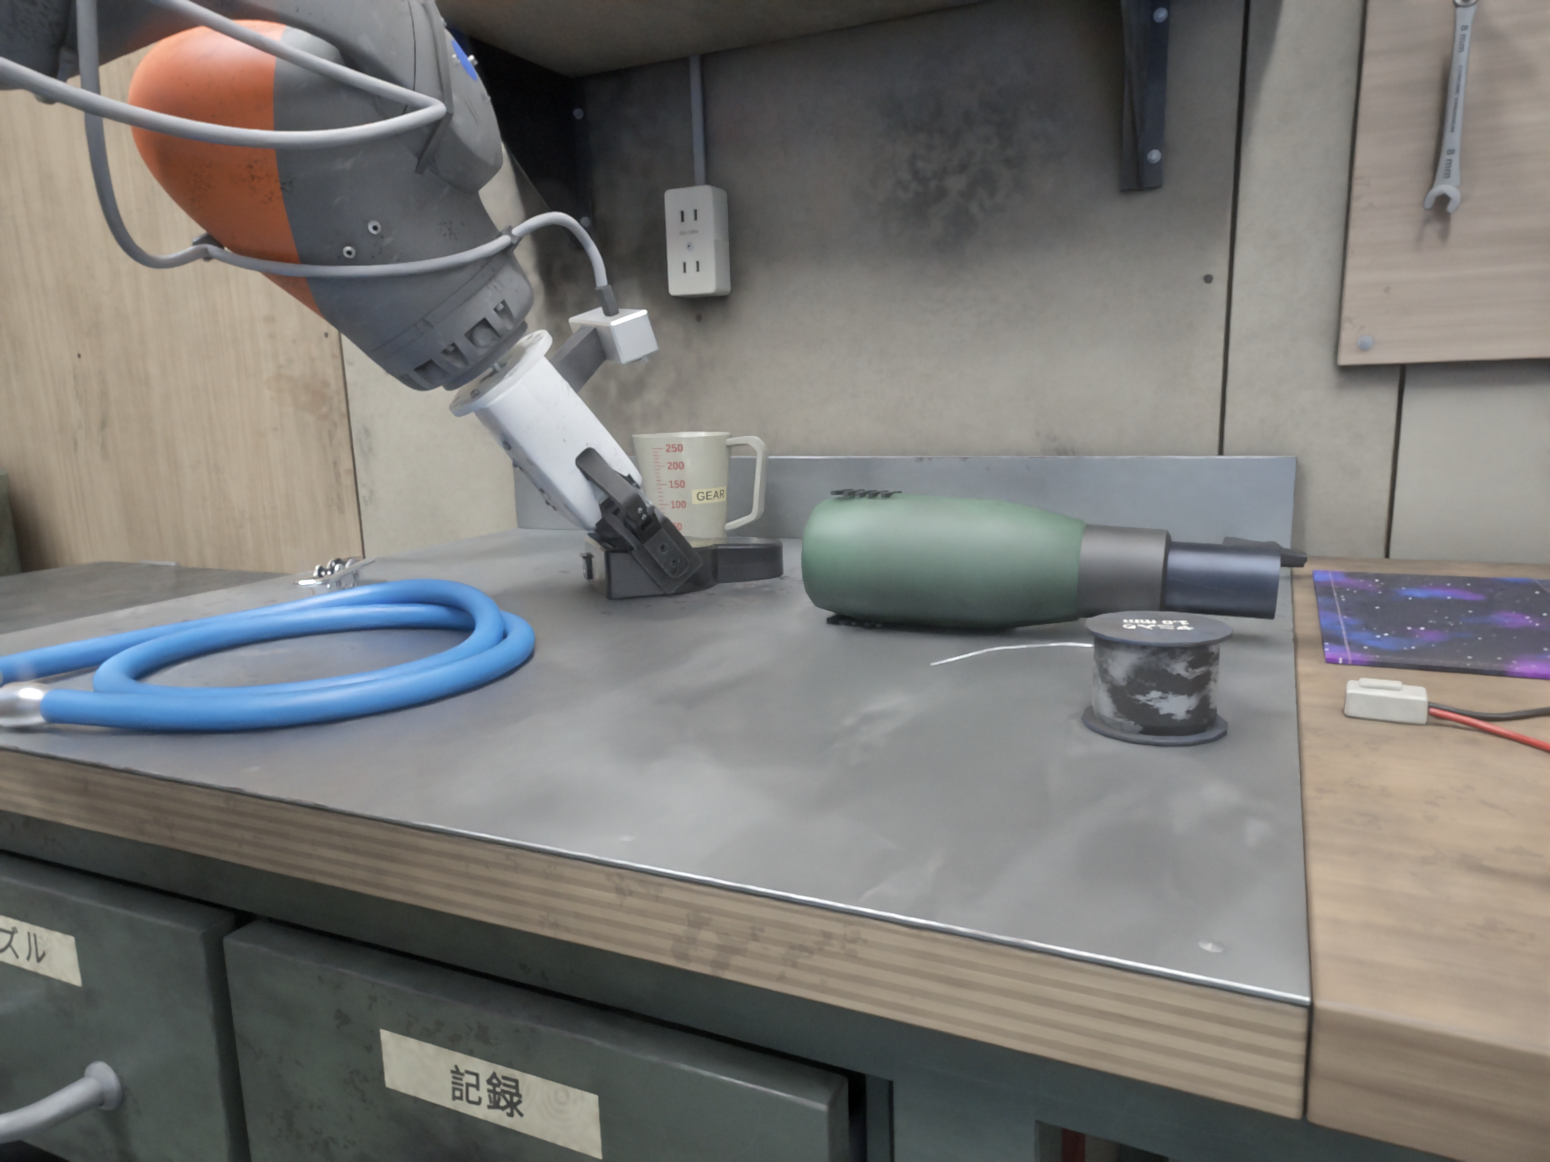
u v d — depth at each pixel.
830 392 0.883
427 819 0.331
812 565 0.559
